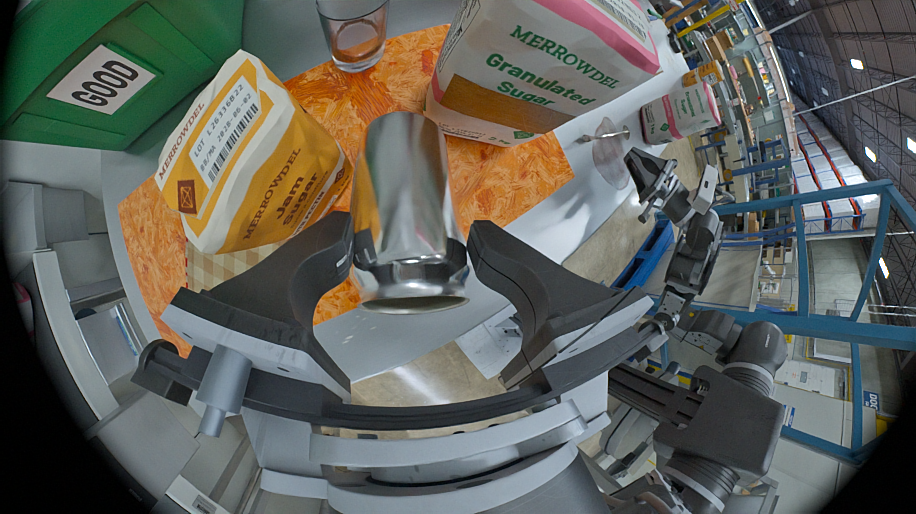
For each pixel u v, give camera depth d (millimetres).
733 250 936
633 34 99
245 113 57
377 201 102
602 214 344
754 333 122
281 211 93
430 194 114
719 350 162
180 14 61
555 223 309
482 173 283
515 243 97
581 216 327
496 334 636
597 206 343
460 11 149
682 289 270
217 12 104
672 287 294
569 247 310
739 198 1945
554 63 120
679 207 264
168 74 87
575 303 65
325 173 135
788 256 4036
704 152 2542
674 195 271
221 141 50
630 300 56
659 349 1013
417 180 115
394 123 141
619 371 273
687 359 765
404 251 87
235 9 150
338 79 239
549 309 62
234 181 52
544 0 86
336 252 71
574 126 355
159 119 105
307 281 57
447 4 318
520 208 292
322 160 121
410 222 97
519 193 295
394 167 117
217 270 126
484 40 117
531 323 72
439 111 206
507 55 123
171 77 93
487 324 636
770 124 2231
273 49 208
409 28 287
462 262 101
